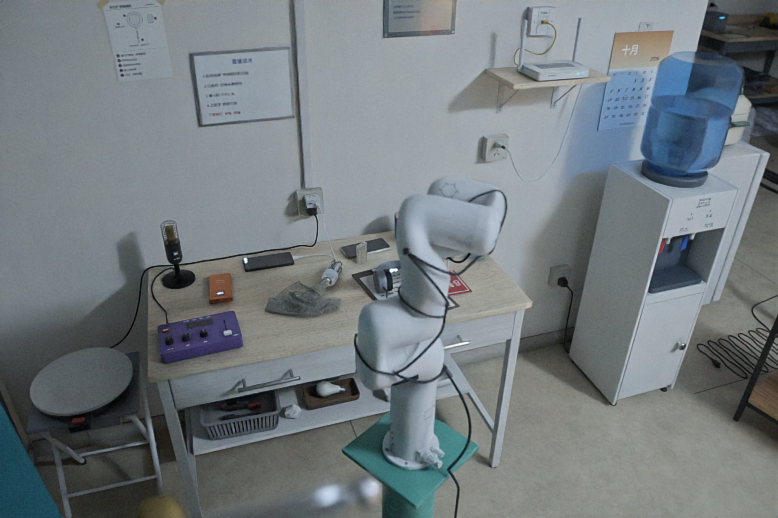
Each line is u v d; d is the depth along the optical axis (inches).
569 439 92.11
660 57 87.54
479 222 39.94
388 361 45.09
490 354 107.25
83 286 77.15
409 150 82.40
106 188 71.95
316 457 88.72
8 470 51.13
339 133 77.97
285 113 74.08
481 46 78.16
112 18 63.22
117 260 76.90
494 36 78.03
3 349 77.86
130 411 71.37
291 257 79.22
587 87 86.38
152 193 74.06
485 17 76.36
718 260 114.93
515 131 86.24
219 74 69.32
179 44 66.67
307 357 65.83
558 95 85.52
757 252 141.59
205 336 63.15
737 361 107.86
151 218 75.60
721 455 89.40
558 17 79.51
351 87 75.43
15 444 51.22
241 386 64.94
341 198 82.76
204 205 76.99
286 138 76.05
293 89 73.25
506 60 80.27
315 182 80.33
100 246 75.26
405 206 40.92
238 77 70.17
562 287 105.09
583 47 82.94
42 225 71.65
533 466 87.67
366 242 78.28
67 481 84.10
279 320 68.21
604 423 94.95
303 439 91.63
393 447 51.69
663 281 89.46
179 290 73.06
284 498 12.42
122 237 75.61
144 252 77.54
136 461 87.44
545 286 103.63
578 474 86.46
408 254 39.91
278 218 81.23
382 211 85.86
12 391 81.30
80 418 68.19
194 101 70.25
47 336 78.97
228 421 80.00
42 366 80.90
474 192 44.09
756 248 143.23
